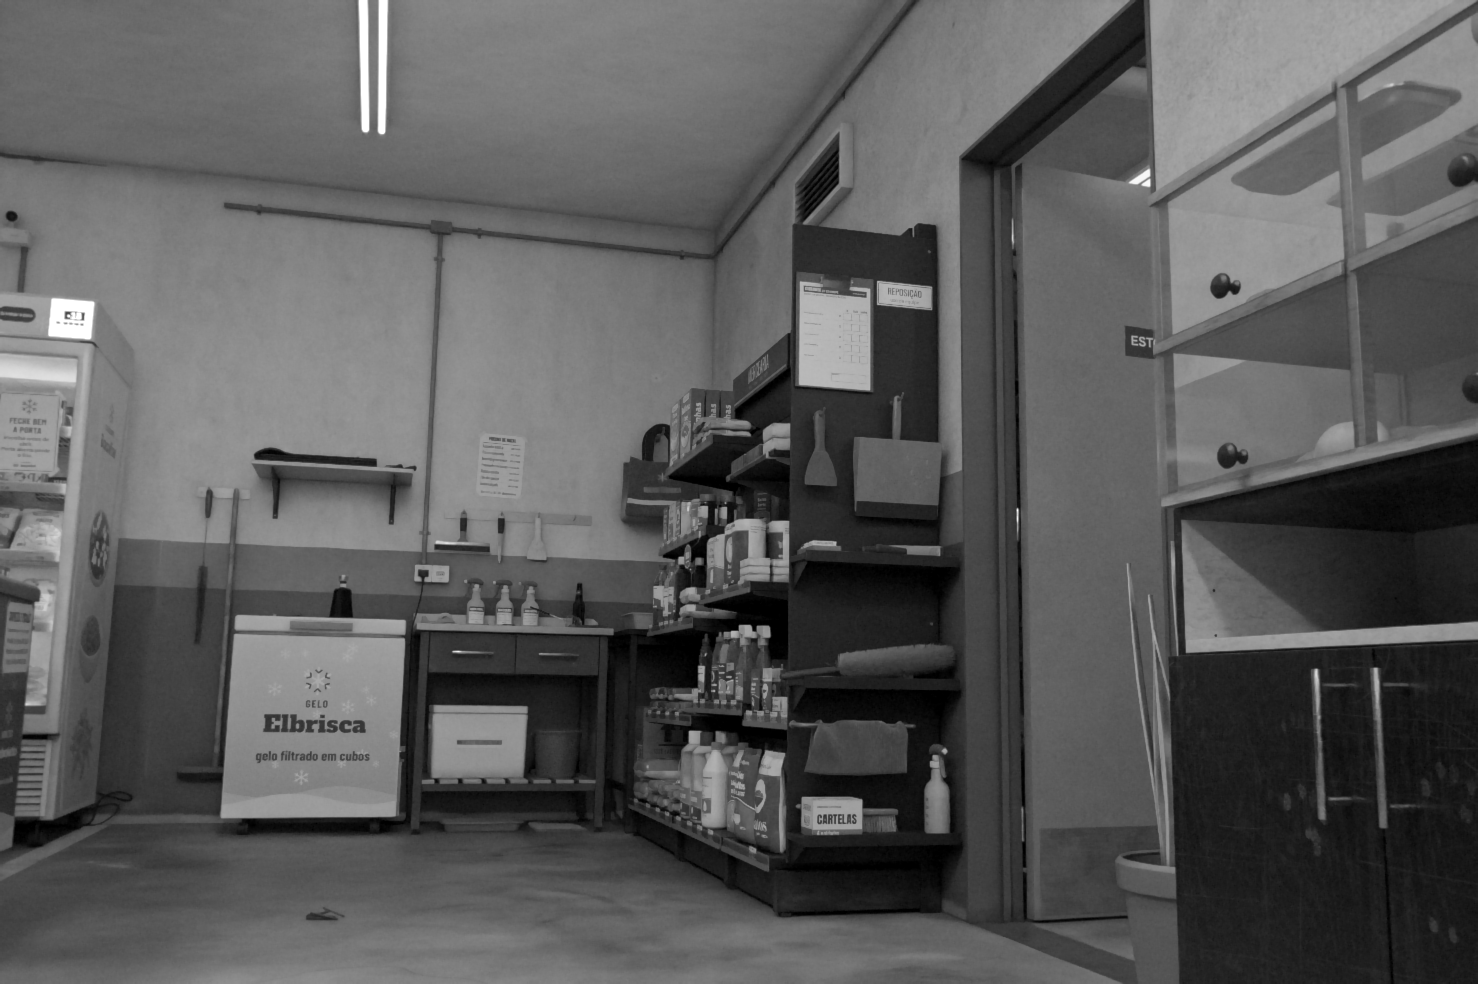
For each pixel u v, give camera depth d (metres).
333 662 5.251
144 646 5.587
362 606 5.849
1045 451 3.595
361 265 6.061
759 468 4.464
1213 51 2.564
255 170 5.877
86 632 4.980
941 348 3.759
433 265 6.151
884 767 3.442
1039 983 2.672
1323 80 2.250
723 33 4.595
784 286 5.321
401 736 5.816
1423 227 1.416
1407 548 1.963
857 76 4.596
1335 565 1.924
